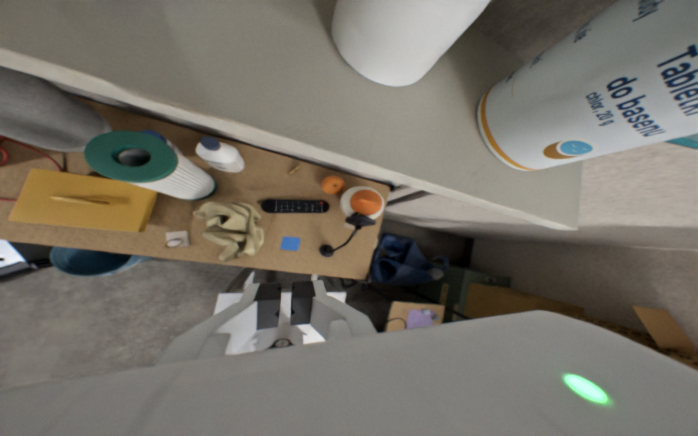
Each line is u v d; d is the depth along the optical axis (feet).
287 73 0.384
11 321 3.000
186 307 3.718
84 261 2.968
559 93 0.387
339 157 0.415
